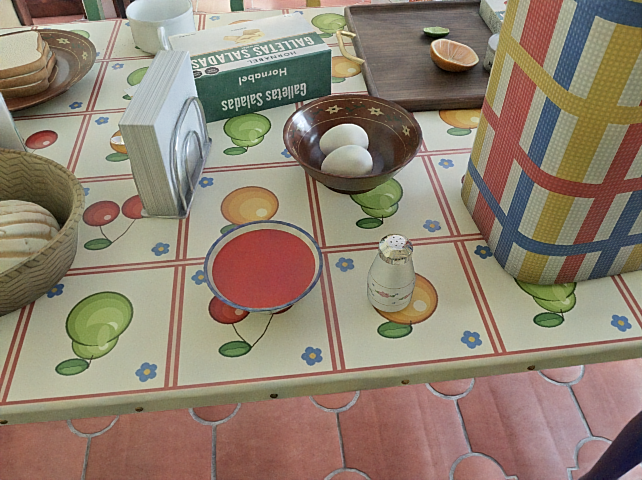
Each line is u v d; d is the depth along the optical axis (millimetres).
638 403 1248
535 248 508
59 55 854
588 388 1276
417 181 655
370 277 510
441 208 623
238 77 709
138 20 825
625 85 377
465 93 773
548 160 445
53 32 876
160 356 494
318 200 634
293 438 1202
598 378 1294
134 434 1210
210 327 515
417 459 1168
